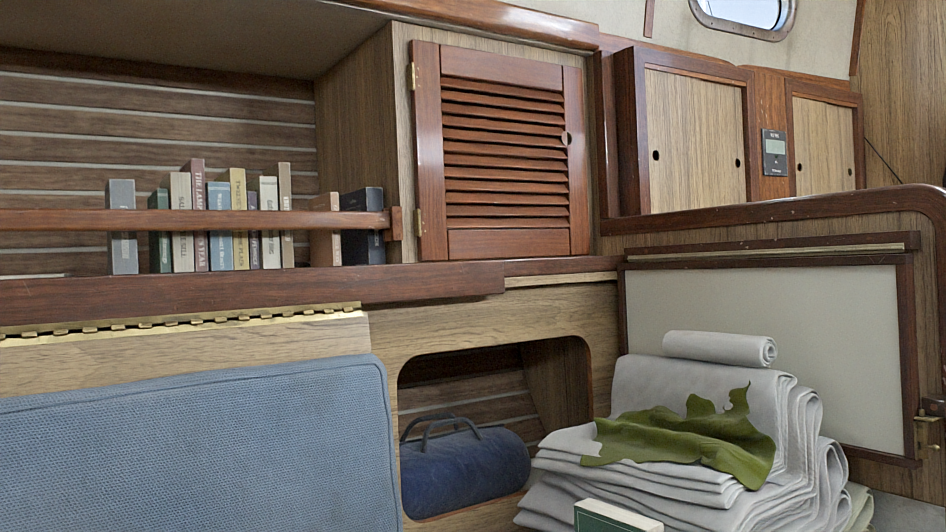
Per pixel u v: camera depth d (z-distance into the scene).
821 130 1.873
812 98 1.842
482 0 1.296
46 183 1.318
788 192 1.762
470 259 1.305
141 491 0.759
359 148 1.388
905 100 1.900
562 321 1.334
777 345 1.082
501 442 1.346
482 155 1.407
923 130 1.863
